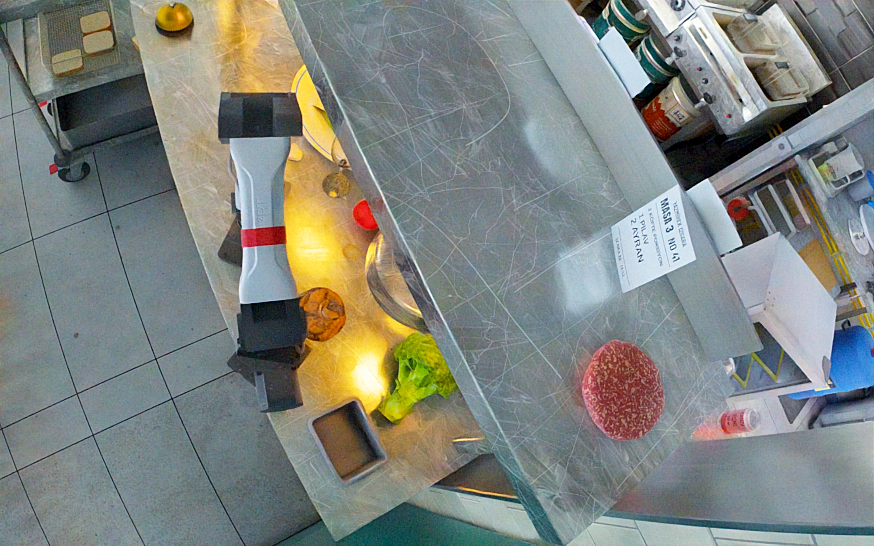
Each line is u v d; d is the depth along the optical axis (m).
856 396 2.990
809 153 2.240
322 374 0.829
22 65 1.315
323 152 0.920
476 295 0.426
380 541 0.994
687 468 0.472
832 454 0.342
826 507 0.286
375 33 0.453
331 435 0.806
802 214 2.754
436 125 0.456
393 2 0.476
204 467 1.387
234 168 0.842
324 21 0.428
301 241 0.873
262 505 1.443
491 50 0.522
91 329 1.308
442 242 0.424
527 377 0.427
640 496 0.467
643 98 2.804
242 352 0.510
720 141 3.151
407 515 1.112
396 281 0.872
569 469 0.421
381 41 0.453
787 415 2.880
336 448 0.804
